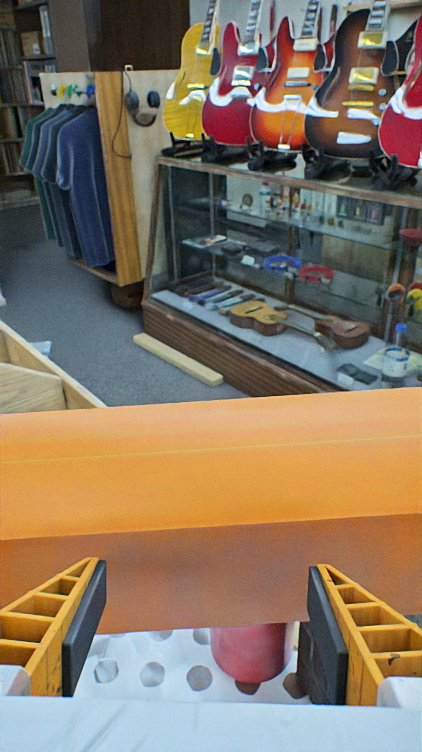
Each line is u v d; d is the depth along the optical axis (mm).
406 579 191
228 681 488
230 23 2285
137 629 252
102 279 3933
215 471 129
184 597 197
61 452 133
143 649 517
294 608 229
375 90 1841
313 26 2009
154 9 4849
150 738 55
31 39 4229
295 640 522
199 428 136
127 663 505
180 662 505
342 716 59
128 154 2755
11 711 58
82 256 2998
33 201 6268
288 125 2102
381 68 1821
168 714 59
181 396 2495
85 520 127
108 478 129
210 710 59
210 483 128
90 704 60
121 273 2992
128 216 2888
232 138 2331
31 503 128
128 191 2833
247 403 143
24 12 4317
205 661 505
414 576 187
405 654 91
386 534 142
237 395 2491
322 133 1950
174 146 2599
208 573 168
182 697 477
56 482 129
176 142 2587
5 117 5895
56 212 2933
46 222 3123
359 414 137
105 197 2831
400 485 127
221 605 214
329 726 58
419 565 174
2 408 835
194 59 2493
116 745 54
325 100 1967
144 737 56
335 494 127
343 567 171
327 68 1996
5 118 5904
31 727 56
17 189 6248
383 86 1830
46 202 3067
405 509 127
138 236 3010
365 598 114
